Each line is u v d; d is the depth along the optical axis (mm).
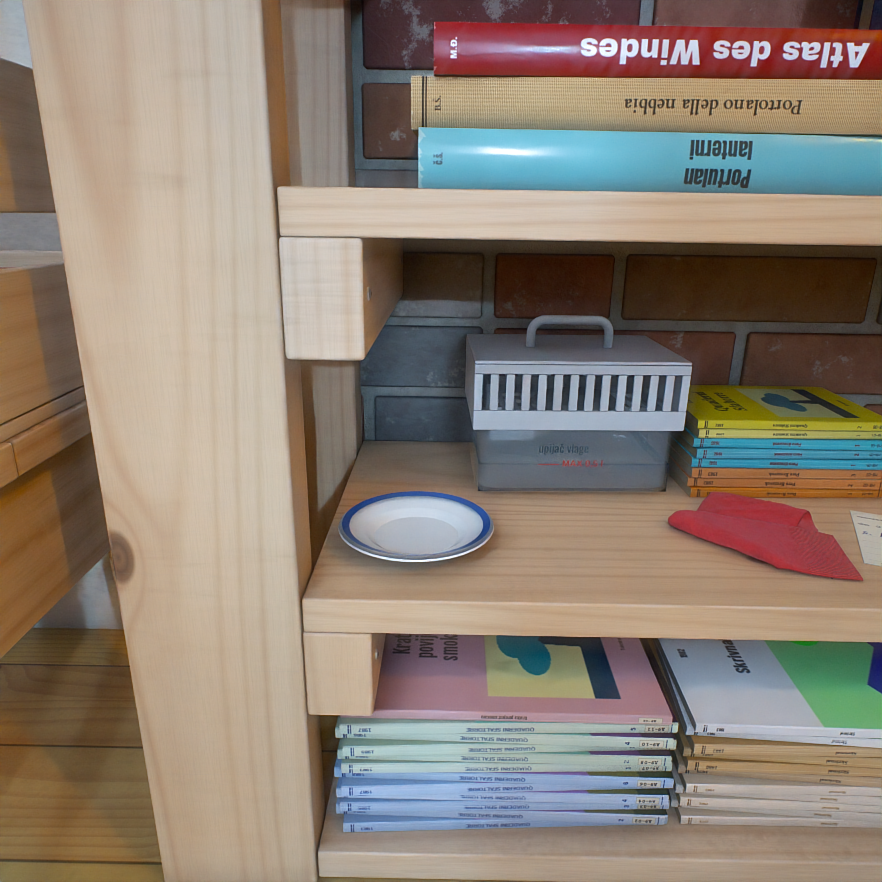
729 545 492
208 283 362
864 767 507
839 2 597
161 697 450
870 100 345
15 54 616
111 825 556
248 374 378
